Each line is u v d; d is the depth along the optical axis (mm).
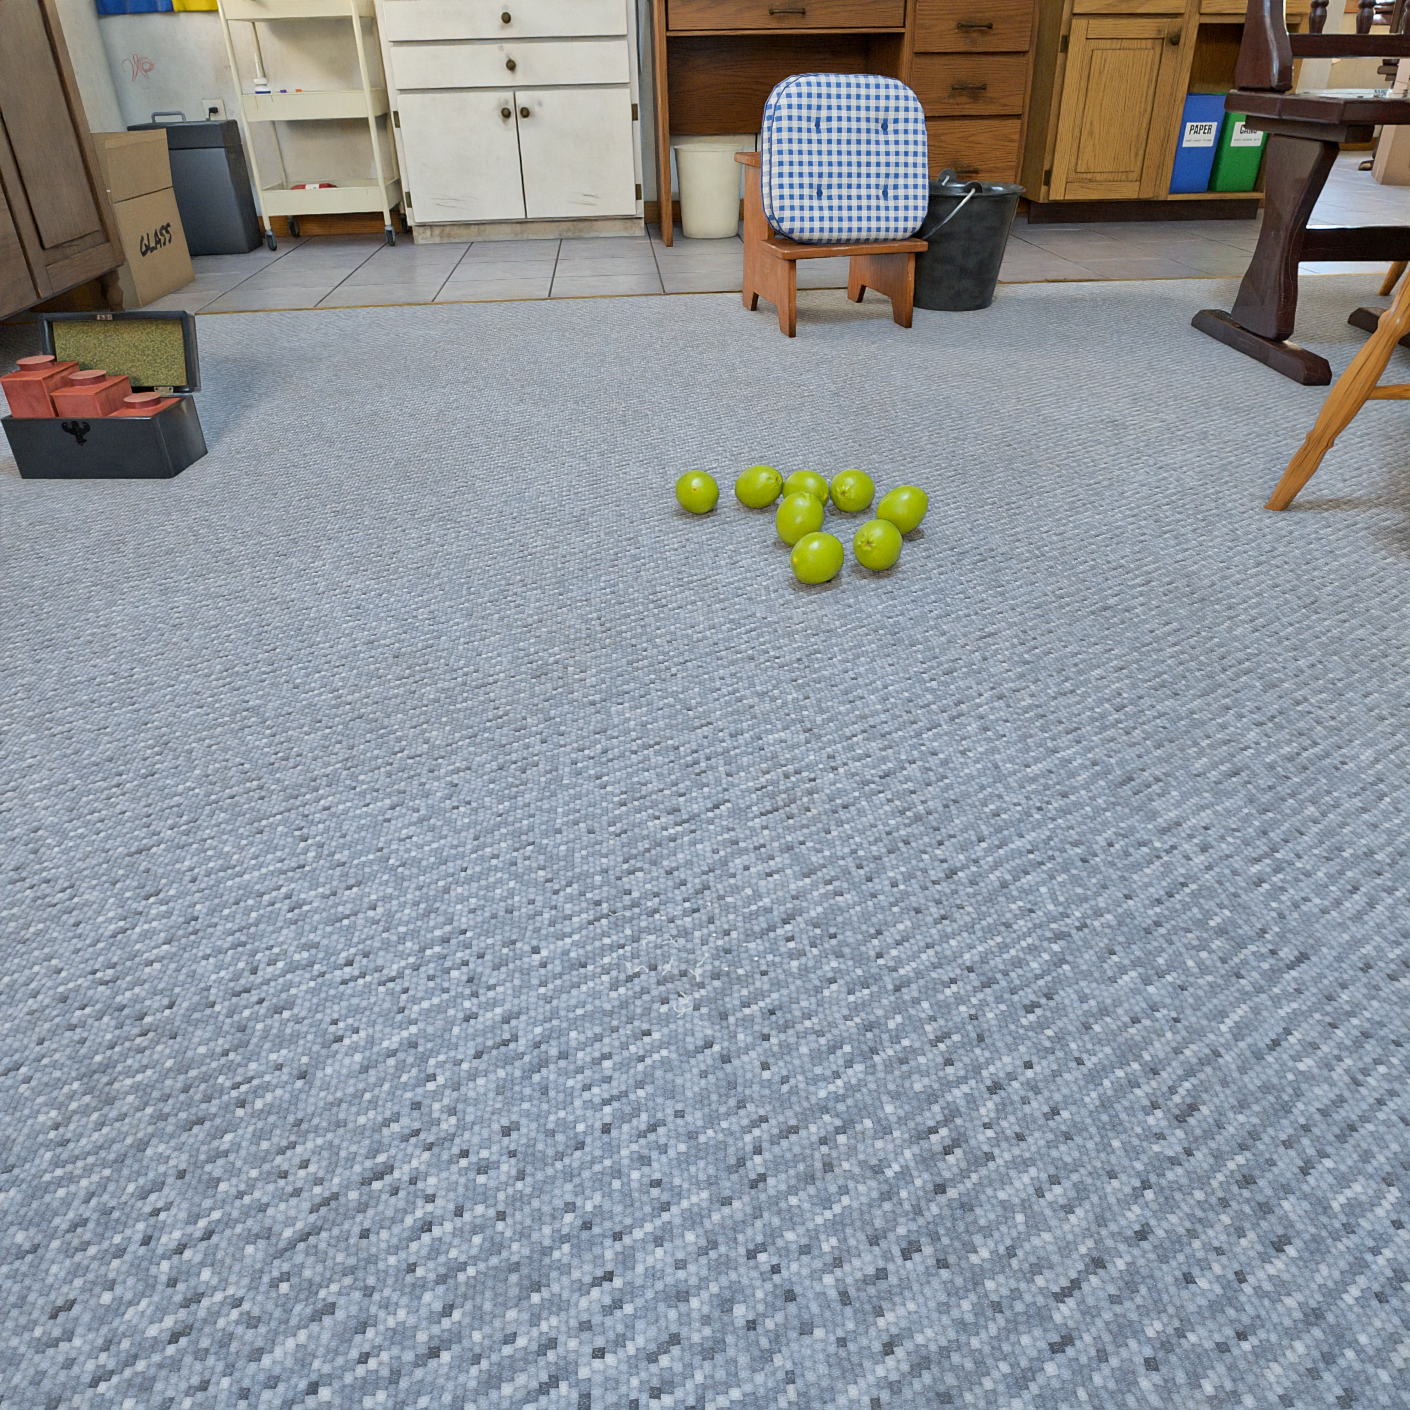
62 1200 592
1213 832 854
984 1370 508
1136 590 1233
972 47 3201
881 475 1576
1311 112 1826
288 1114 641
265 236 3527
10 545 1412
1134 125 3553
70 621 1215
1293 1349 512
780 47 3628
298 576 1308
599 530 1414
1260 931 758
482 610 1218
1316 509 1438
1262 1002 702
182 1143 624
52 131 2252
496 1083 658
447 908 795
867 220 2276
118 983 734
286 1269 557
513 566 1320
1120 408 1847
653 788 919
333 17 3335
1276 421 1774
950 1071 660
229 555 1367
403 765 956
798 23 3147
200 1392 505
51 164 2242
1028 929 765
